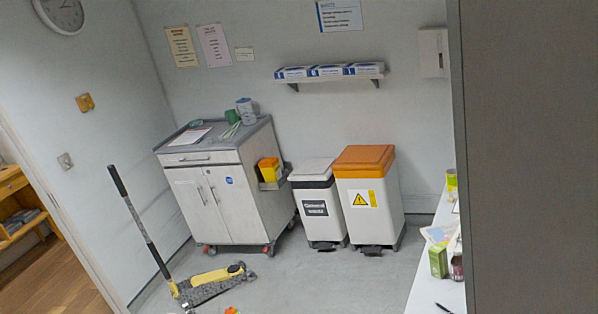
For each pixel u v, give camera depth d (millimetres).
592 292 858
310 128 3279
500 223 770
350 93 3095
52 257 3582
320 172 3158
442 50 2772
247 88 3079
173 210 3332
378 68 2841
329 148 3383
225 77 3023
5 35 1918
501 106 639
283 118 3230
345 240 3556
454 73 612
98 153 2565
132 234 2923
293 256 3491
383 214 3275
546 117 645
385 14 2737
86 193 2504
